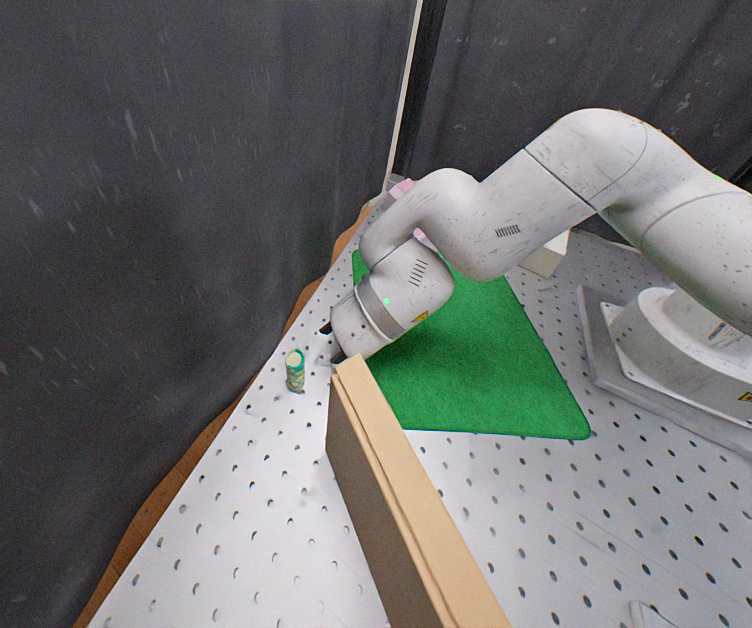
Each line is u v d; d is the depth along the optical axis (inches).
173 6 6.64
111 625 9.92
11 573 7.49
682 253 8.57
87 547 9.78
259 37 9.29
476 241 11.09
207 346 11.85
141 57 6.40
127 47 6.13
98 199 6.80
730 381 13.49
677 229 8.78
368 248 14.22
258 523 11.83
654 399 15.05
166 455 12.36
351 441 8.93
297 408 15.02
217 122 8.63
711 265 7.95
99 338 7.95
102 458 9.50
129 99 6.49
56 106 5.62
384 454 7.77
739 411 13.97
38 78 5.29
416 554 6.52
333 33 13.06
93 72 5.84
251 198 10.98
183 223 8.79
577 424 14.59
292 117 12.92
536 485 12.85
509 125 25.33
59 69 5.46
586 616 10.20
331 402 10.15
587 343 17.72
